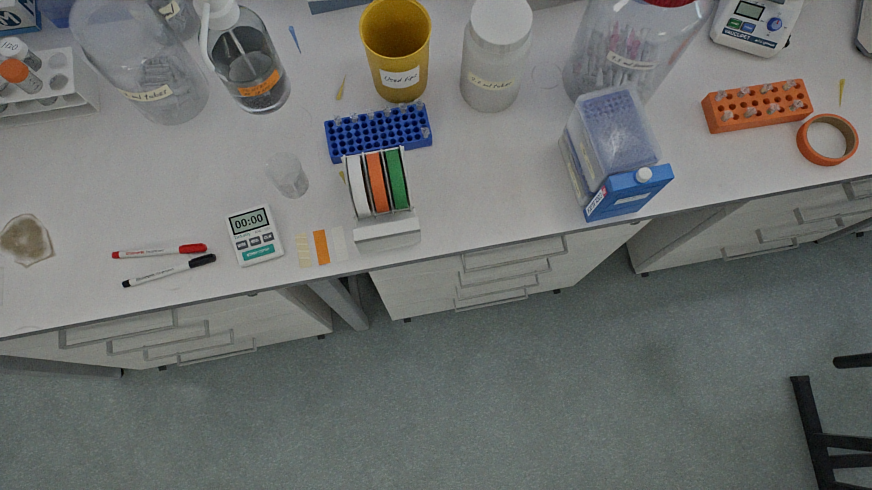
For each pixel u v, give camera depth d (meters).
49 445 1.718
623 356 1.784
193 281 0.926
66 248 0.940
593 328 1.806
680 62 1.029
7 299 0.919
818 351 1.790
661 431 1.728
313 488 1.686
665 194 0.965
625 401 1.750
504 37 0.824
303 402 1.748
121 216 0.954
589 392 1.756
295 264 0.933
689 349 1.790
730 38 1.007
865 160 0.981
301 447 1.715
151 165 0.977
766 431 1.729
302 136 0.992
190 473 1.697
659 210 0.958
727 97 0.993
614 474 1.697
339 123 0.982
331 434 1.724
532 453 1.711
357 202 0.874
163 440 1.721
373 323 1.809
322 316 1.565
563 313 1.818
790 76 1.021
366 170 0.894
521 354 1.785
